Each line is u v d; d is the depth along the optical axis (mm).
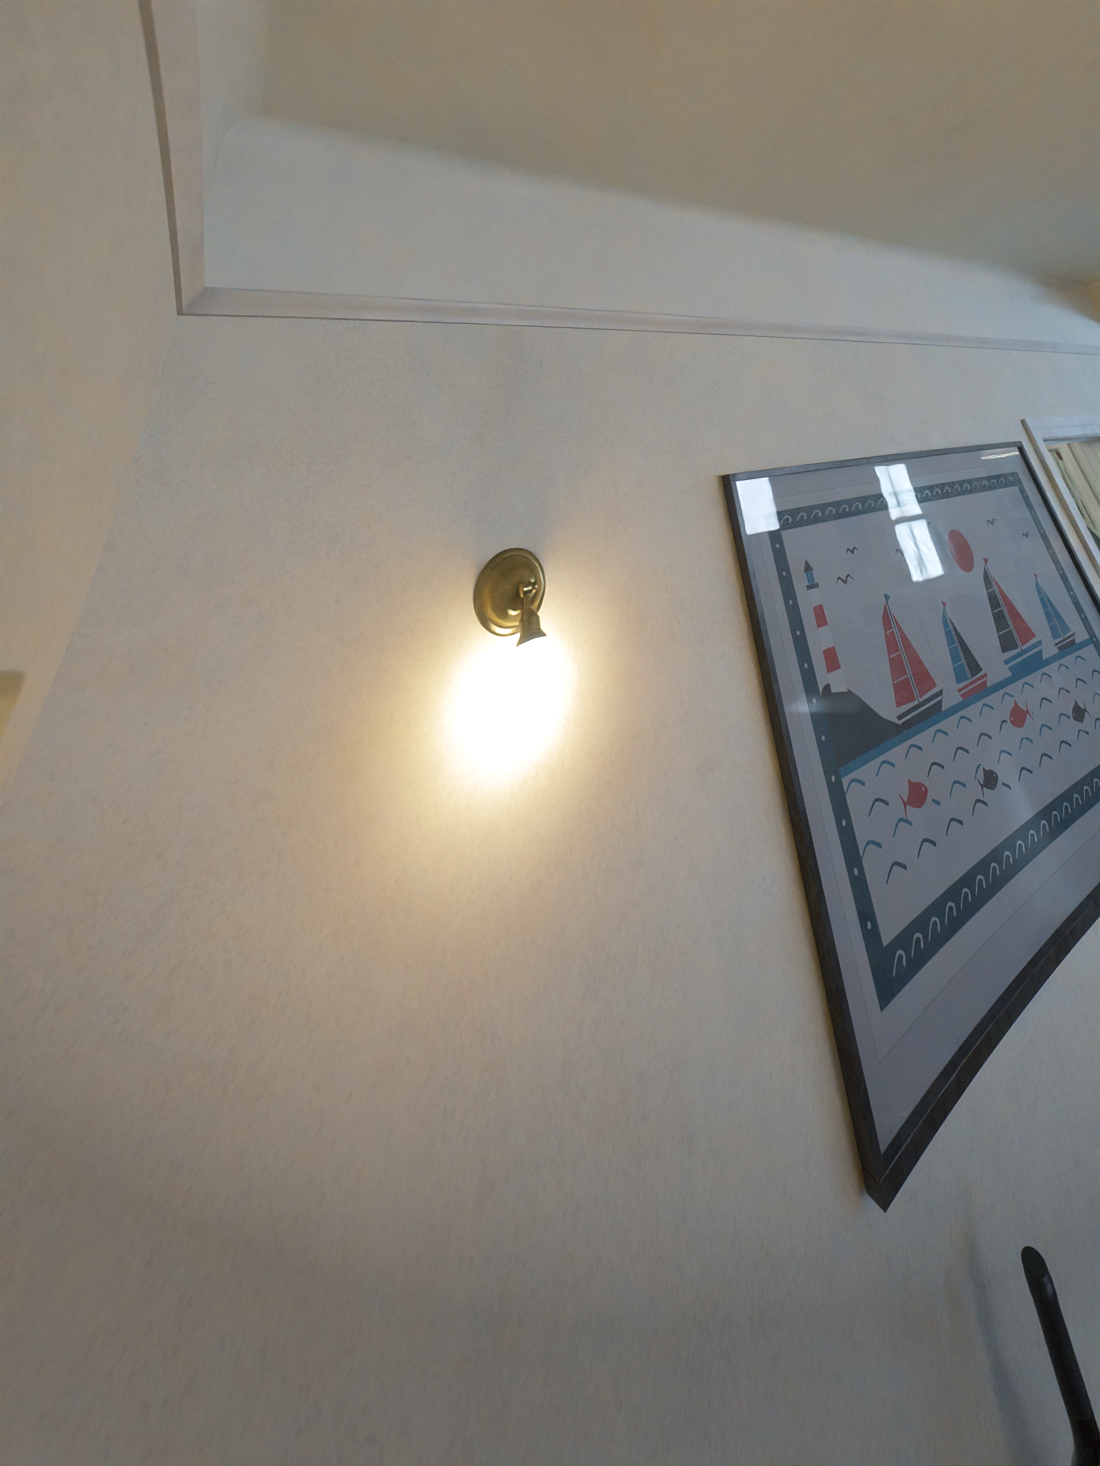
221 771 757
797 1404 842
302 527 888
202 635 793
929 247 2323
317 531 895
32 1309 626
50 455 467
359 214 1163
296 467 917
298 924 745
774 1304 856
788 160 1560
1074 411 2447
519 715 835
